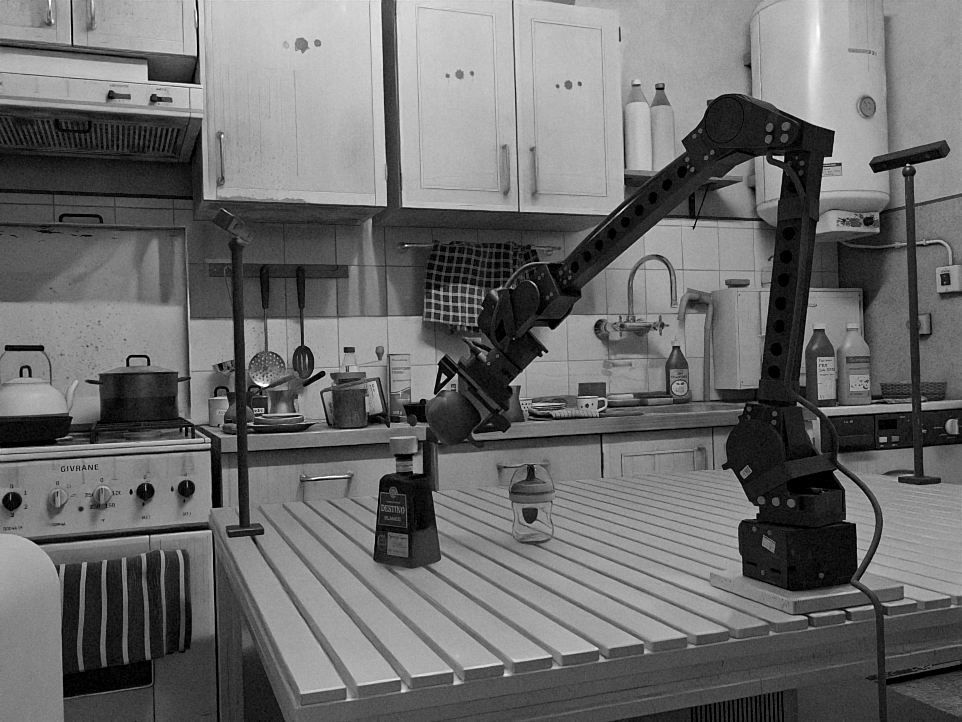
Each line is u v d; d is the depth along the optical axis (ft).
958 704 8.585
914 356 6.456
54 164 8.146
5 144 7.650
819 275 11.244
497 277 9.361
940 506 5.434
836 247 11.349
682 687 3.085
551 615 3.325
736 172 10.844
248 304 8.722
